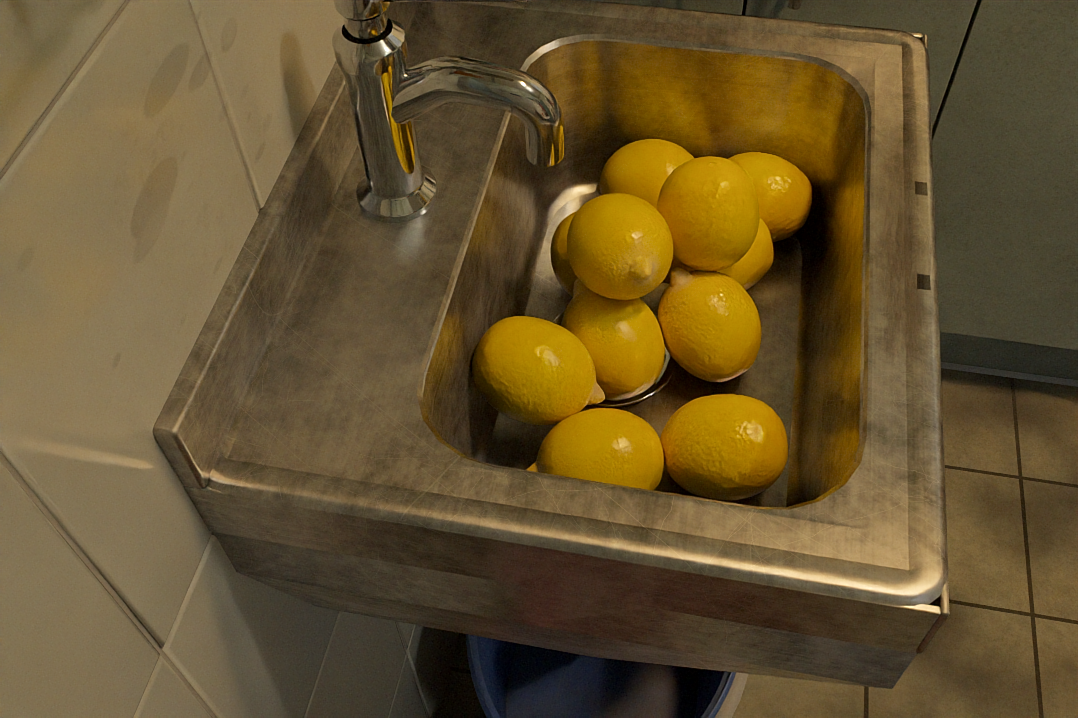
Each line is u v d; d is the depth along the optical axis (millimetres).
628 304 643
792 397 676
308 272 586
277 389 538
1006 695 1246
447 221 608
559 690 1258
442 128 657
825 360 631
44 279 376
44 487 394
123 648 471
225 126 497
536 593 529
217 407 505
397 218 605
